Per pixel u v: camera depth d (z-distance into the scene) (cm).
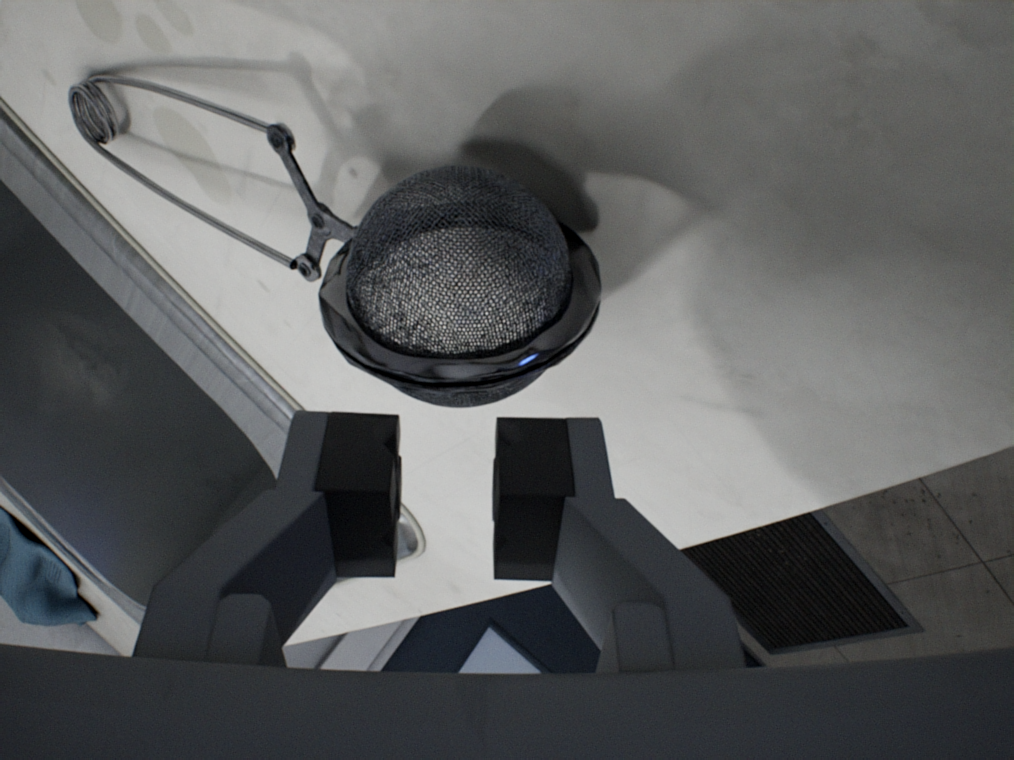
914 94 11.1
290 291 22.9
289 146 15.8
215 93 19.0
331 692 7.0
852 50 11.2
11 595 77.3
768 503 18.6
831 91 11.8
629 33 12.9
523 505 10.4
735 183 13.8
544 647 160.8
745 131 13.0
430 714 6.9
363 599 36.0
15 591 77.2
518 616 160.2
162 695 6.8
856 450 16.2
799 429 16.7
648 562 9.4
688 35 12.4
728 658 8.3
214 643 8.1
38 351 71.3
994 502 124.5
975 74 10.4
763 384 16.4
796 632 174.9
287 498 9.9
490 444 22.8
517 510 10.4
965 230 12.1
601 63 13.6
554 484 10.4
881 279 13.5
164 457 74.8
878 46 11.0
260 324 25.0
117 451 72.7
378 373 13.7
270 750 6.5
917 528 137.3
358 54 16.0
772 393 16.5
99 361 74.1
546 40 13.8
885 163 12.1
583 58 13.7
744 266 14.8
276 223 21.2
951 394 14.2
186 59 18.7
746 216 14.1
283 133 15.6
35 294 72.6
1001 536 128.0
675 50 12.7
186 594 8.5
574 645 164.7
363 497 10.2
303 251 21.4
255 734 6.6
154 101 20.4
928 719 6.9
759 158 13.2
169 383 77.1
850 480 16.9
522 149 15.7
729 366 16.6
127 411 74.2
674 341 16.9
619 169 14.8
